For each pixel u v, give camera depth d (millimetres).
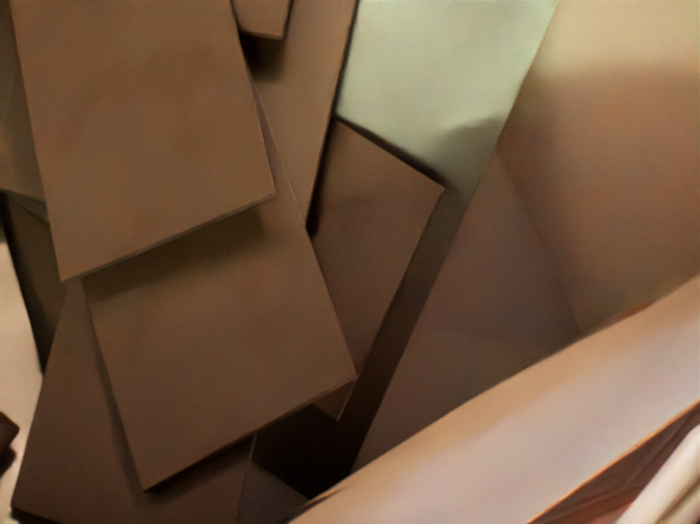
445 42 633
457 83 633
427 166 638
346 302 619
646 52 584
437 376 677
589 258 650
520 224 697
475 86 632
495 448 432
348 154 632
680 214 588
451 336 682
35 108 617
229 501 575
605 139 620
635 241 618
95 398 597
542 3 625
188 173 596
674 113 578
